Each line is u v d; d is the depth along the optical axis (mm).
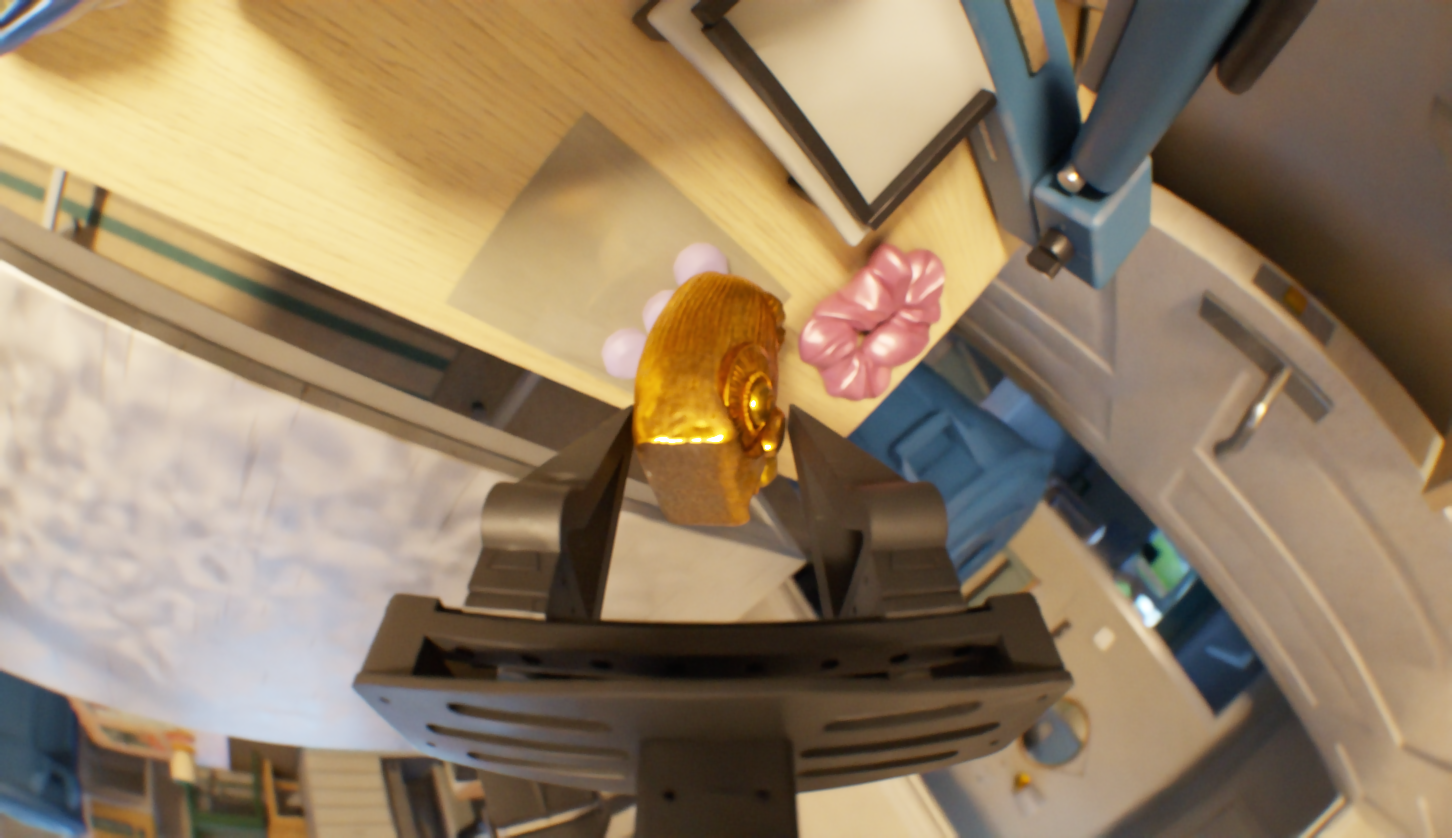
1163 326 391
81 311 101
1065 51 178
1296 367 216
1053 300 618
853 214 195
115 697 212
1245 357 282
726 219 230
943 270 283
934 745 94
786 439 368
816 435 155
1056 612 2115
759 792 77
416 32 122
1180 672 1571
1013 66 176
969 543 969
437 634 93
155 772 1229
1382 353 183
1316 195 186
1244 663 1882
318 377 211
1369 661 206
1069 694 1930
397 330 925
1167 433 559
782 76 147
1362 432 162
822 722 80
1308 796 554
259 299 727
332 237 155
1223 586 687
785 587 1556
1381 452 144
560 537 111
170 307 148
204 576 211
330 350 873
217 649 248
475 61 139
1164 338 404
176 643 224
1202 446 480
